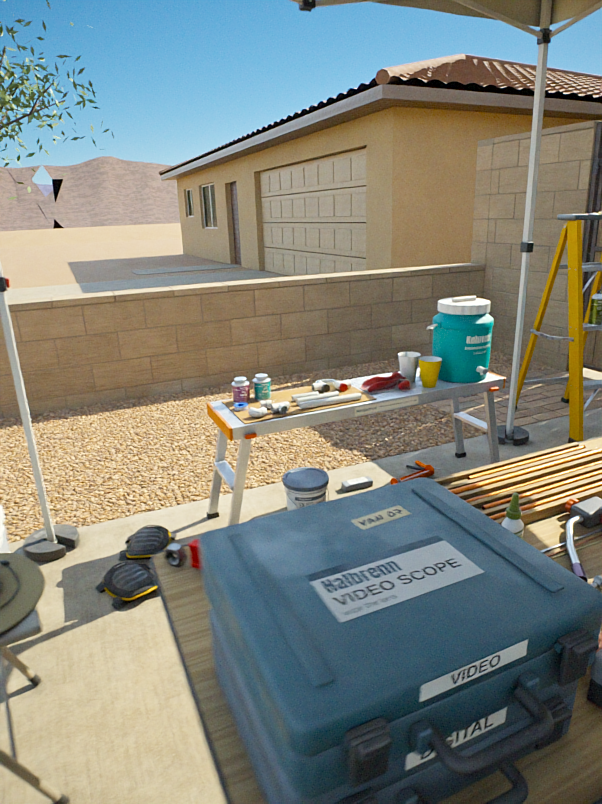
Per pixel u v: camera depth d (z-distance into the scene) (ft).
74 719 4.631
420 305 15.594
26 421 6.532
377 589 1.595
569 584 1.585
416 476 8.689
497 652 1.372
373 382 7.756
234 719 1.792
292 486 7.446
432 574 1.653
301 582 1.640
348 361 15.161
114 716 4.655
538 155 8.448
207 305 13.108
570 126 12.736
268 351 14.097
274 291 13.696
